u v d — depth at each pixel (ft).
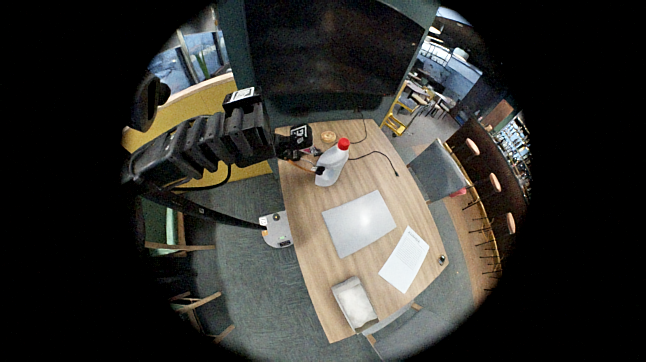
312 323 2.132
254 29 0.774
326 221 1.647
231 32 0.757
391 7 0.722
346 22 0.952
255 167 3.960
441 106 9.350
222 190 3.903
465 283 2.543
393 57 1.496
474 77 8.732
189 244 2.582
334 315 1.008
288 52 1.184
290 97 2.017
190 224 2.951
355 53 1.394
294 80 1.585
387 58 1.512
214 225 3.211
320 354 1.430
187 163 0.300
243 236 3.277
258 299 2.320
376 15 0.857
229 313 1.776
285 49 1.135
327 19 0.891
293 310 2.319
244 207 3.766
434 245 1.596
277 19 0.761
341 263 1.418
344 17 0.886
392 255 1.504
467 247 3.576
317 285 1.230
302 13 0.769
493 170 3.796
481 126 3.795
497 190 2.806
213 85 1.420
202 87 1.331
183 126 0.286
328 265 1.389
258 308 2.149
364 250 1.534
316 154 1.412
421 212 1.922
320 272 1.329
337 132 2.658
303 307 2.417
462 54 4.246
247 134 0.381
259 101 0.426
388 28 1.029
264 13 0.647
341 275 1.330
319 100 2.268
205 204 3.485
